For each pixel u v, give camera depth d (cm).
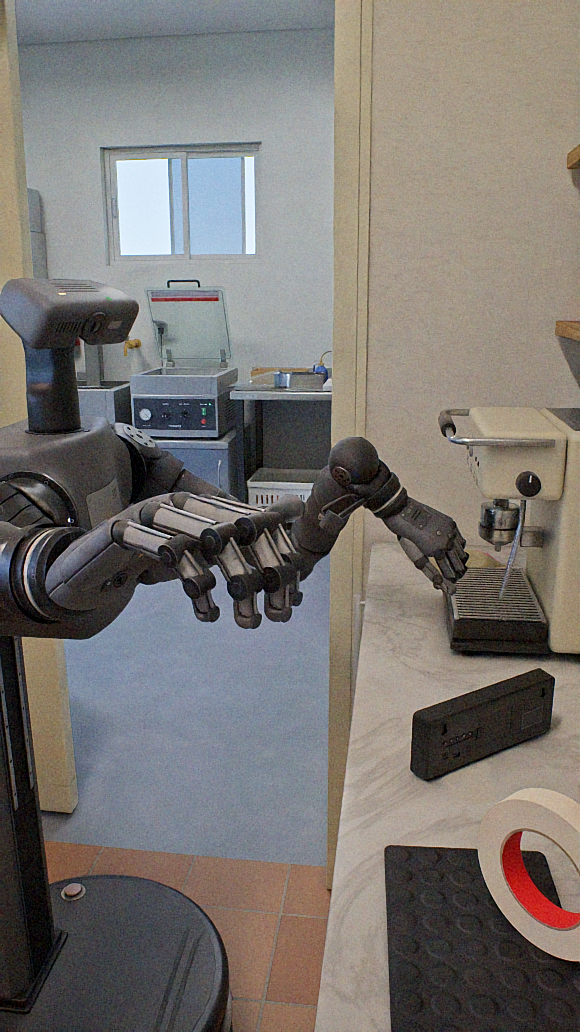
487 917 65.1
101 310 102.0
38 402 106.1
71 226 489.8
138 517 43.4
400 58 143.7
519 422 112.1
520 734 90.8
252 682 298.1
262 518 42.6
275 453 510.7
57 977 135.4
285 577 41.6
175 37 453.5
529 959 60.8
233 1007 159.6
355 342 157.7
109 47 459.5
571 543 107.2
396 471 164.0
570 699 101.7
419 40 142.5
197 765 244.9
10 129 173.4
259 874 197.9
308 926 181.0
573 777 85.1
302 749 253.6
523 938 62.8
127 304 106.3
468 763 87.8
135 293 495.6
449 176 148.0
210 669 308.6
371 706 100.5
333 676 177.3
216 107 460.8
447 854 72.8
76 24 431.9
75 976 135.7
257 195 480.9
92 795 229.7
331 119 454.5
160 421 445.4
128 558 43.7
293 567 43.3
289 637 337.5
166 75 459.6
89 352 487.3
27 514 88.5
